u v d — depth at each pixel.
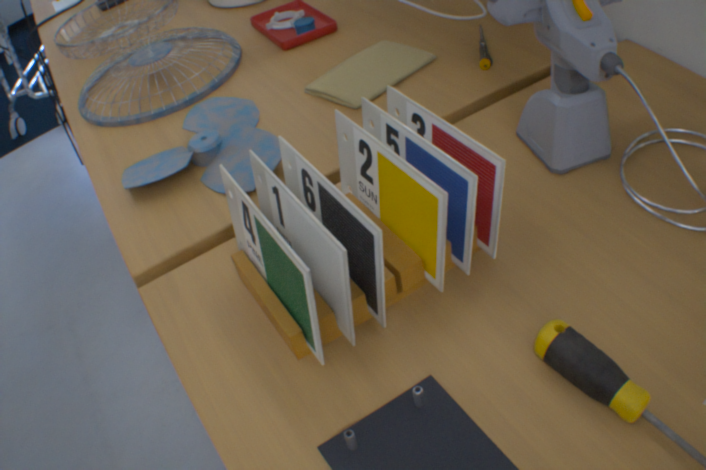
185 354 0.526
